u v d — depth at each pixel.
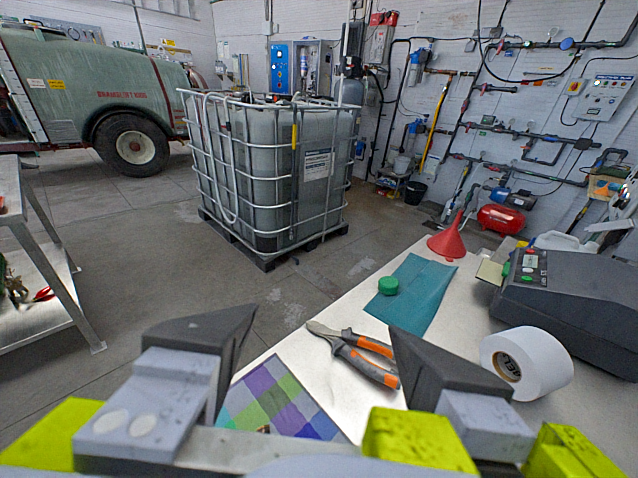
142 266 1.872
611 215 0.696
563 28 2.083
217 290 1.730
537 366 0.347
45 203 2.542
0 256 1.429
